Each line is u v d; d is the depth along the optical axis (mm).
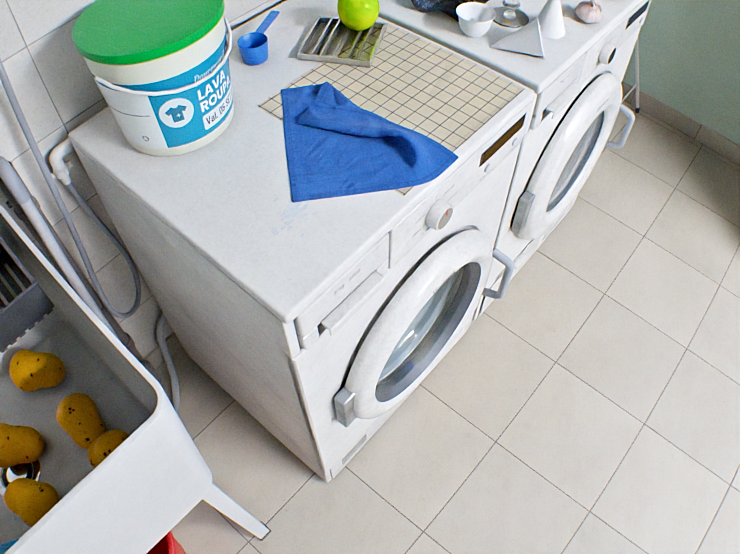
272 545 1340
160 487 726
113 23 751
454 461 1458
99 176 943
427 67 1003
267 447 1482
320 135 901
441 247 1015
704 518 1342
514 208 1303
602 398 1547
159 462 680
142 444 618
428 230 937
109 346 724
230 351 1114
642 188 1991
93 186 1097
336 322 806
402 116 927
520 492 1408
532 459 1456
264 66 1011
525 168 1195
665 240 1858
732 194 1983
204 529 1358
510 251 1514
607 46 1143
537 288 1754
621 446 1467
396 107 940
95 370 981
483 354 1631
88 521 618
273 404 1171
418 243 946
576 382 1576
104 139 911
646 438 1477
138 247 1092
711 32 1818
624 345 1638
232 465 1453
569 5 1141
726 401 1526
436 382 1584
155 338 1535
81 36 737
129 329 1427
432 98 953
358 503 1400
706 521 1337
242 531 1358
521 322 1688
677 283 1760
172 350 1616
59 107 936
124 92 764
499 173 1076
